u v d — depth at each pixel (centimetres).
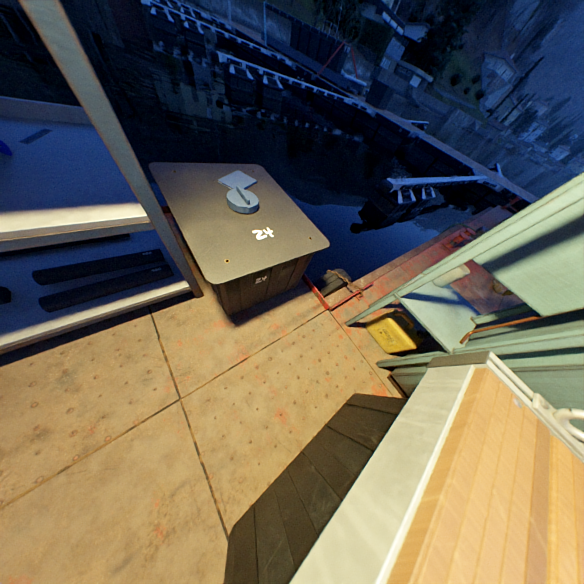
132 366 64.3
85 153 47.6
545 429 29.4
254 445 62.2
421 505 20.7
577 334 36.5
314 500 38.3
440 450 25.0
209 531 49.7
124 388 60.5
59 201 37.7
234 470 57.5
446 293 76.6
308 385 78.0
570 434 29.2
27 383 54.8
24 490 45.0
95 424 54.3
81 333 65.2
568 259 40.7
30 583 39.1
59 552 41.9
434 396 34.3
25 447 48.5
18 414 51.1
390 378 88.9
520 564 18.9
